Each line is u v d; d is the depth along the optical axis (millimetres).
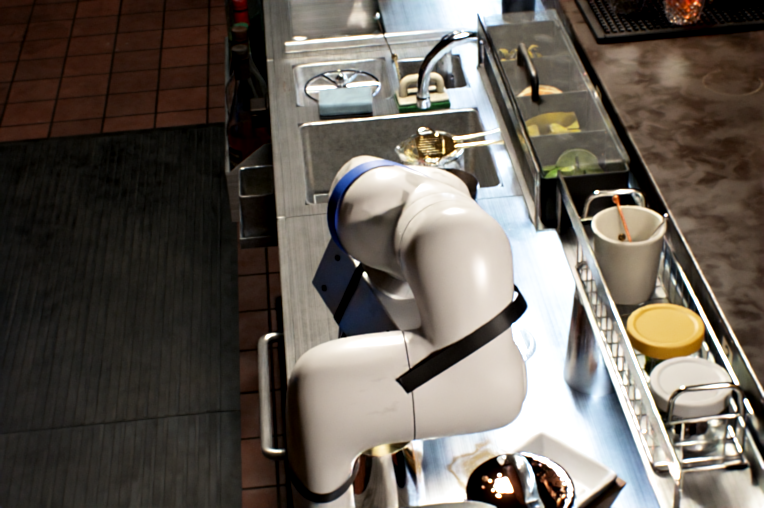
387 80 2514
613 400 1732
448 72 2485
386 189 1111
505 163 2236
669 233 1527
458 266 990
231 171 2725
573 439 1675
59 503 2775
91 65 4480
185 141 4014
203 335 3224
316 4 2964
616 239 1535
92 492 2799
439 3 2733
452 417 1004
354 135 2402
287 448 1056
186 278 3425
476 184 1856
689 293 1432
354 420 996
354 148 2415
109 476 2834
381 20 2998
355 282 1299
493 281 994
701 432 1311
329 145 2407
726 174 1589
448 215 1004
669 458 1209
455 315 991
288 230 2100
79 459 2883
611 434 1679
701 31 1897
